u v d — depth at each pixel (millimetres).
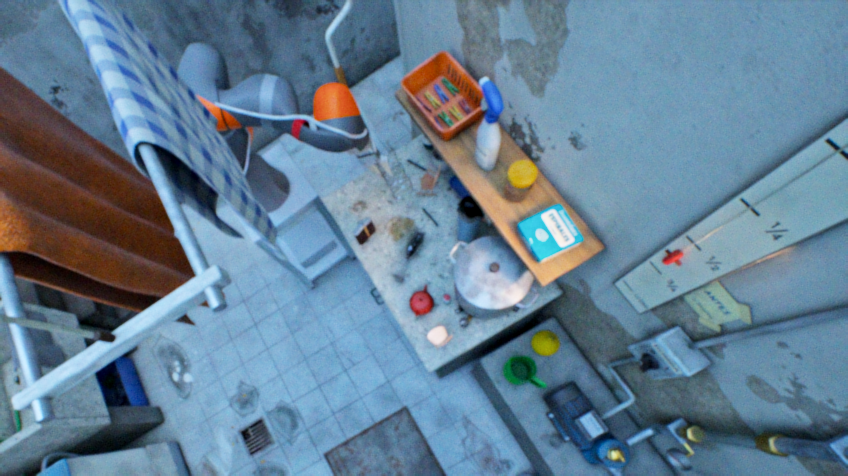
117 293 661
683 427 1107
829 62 448
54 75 1908
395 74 2762
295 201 1806
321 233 2361
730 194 637
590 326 1369
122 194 773
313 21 2289
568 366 1562
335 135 1067
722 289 753
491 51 1000
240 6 2041
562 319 1567
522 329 2116
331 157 2747
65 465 1787
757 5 479
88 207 621
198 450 2534
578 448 1496
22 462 2008
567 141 925
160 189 408
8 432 2187
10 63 1796
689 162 670
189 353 2696
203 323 2718
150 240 750
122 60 478
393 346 2374
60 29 1778
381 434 2286
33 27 1731
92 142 788
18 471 2083
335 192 1697
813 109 485
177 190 523
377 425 2301
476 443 2156
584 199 991
